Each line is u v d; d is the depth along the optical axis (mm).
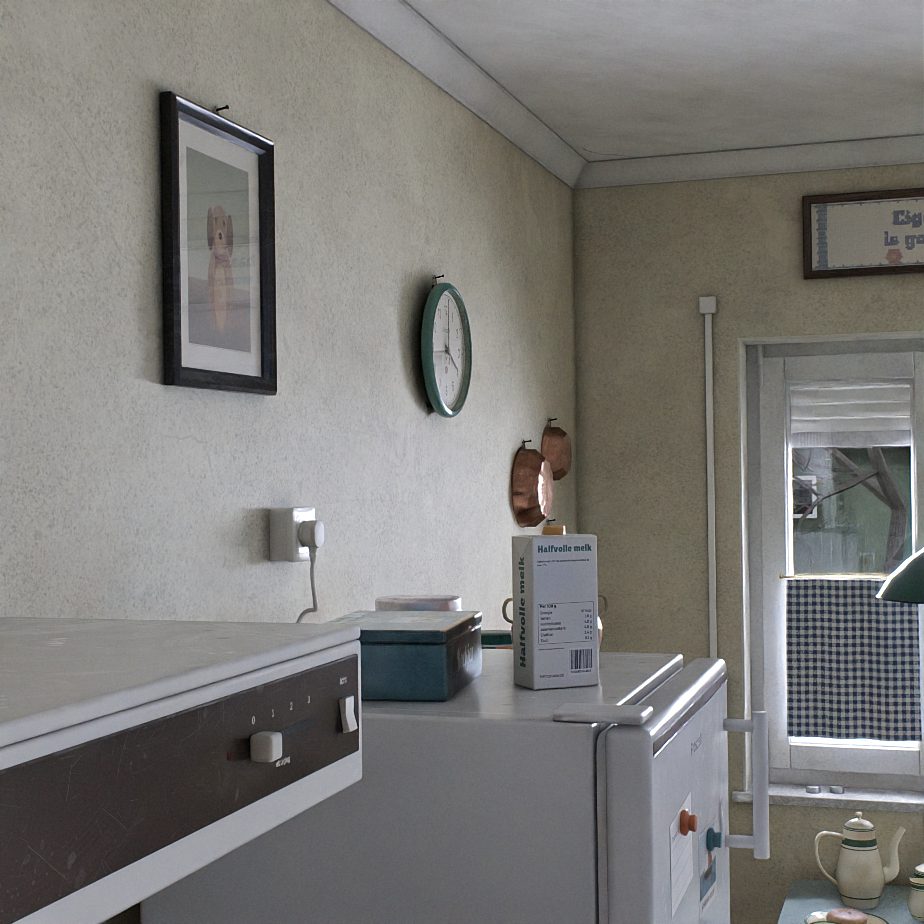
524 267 3521
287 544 2136
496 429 3274
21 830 719
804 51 2923
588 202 3998
